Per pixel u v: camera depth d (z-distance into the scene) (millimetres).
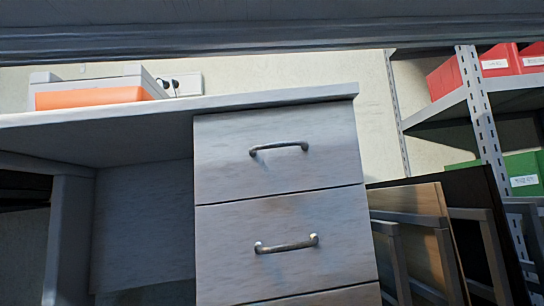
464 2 365
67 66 1122
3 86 1083
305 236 477
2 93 1077
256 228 473
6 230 976
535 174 736
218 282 450
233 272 455
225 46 336
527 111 1248
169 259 852
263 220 477
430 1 353
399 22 373
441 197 489
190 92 1088
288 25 348
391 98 1208
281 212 483
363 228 489
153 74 1145
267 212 481
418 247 578
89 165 831
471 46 769
